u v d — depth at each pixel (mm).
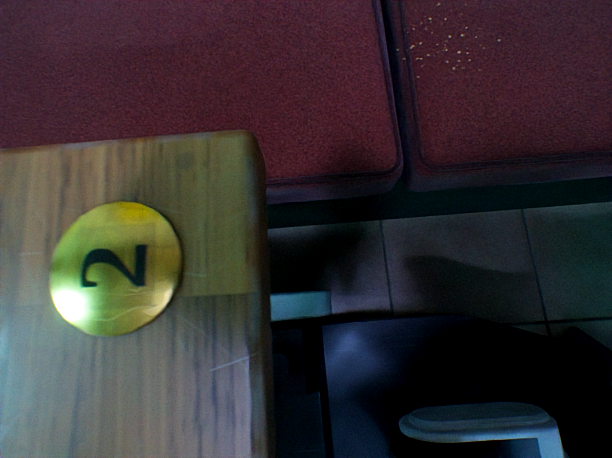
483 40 452
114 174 119
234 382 103
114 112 461
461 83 441
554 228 843
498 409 516
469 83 440
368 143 431
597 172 454
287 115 445
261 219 120
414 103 439
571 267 822
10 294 113
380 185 447
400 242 857
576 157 414
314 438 603
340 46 462
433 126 431
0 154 124
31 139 460
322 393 621
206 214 114
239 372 103
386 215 826
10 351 109
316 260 859
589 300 804
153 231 113
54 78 478
